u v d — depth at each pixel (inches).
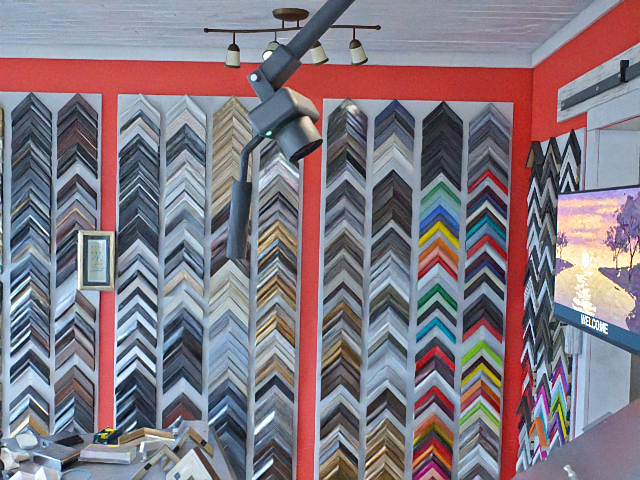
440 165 151.02
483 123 149.97
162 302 154.09
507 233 151.95
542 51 142.11
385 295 152.22
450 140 150.70
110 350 155.24
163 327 153.31
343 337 152.85
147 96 152.34
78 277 151.63
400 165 150.99
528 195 147.24
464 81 151.30
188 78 152.47
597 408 113.70
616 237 84.37
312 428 155.02
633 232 79.60
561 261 104.57
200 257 152.46
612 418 62.57
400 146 150.90
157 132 151.91
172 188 152.25
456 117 150.34
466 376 152.90
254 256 153.27
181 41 146.88
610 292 85.77
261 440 153.85
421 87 151.54
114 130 153.26
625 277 81.47
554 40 134.35
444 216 151.28
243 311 153.03
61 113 152.14
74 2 121.18
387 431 153.53
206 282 153.72
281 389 153.59
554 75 136.09
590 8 115.42
